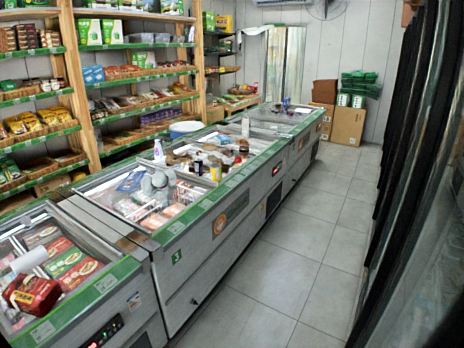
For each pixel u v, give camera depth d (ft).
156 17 10.032
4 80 6.634
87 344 2.846
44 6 6.461
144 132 10.927
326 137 15.633
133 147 12.360
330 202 9.543
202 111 13.921
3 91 6.571
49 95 7.251
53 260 3.995
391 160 6.072
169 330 4.515
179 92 12.844
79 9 7.346
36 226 4.469
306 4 14.664
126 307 3.418
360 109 13.983
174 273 4.286
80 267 3.693
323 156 13.586
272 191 7.951
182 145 7.911
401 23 11.794
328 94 14.756
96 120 8.891
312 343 4.789
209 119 14.562
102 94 10.330
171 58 13.201
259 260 6.935
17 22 6.934
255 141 8.842
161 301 4.129
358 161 12.994
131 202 6.067
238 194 5.827
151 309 3.925
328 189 10.423
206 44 15.362
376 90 13.284
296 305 5.635
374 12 12.943
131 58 10.910
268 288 6.089
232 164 6.299
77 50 7.575
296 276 6.414
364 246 7.345
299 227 8.220
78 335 2.756
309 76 16.167
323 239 7.683
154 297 3.935
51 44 6.964
